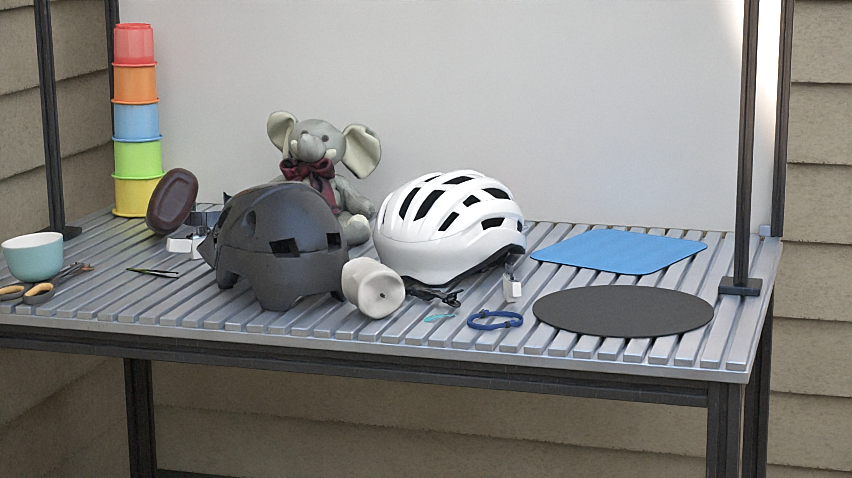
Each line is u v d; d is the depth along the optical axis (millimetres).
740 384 1918
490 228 2267
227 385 3258
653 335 2005
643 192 2610
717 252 2495
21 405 2833
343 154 2609
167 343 2135
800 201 2826
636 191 2613
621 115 2590
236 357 2111
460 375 2025
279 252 2330
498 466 3125
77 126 2980
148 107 2708
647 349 1985
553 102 2618
